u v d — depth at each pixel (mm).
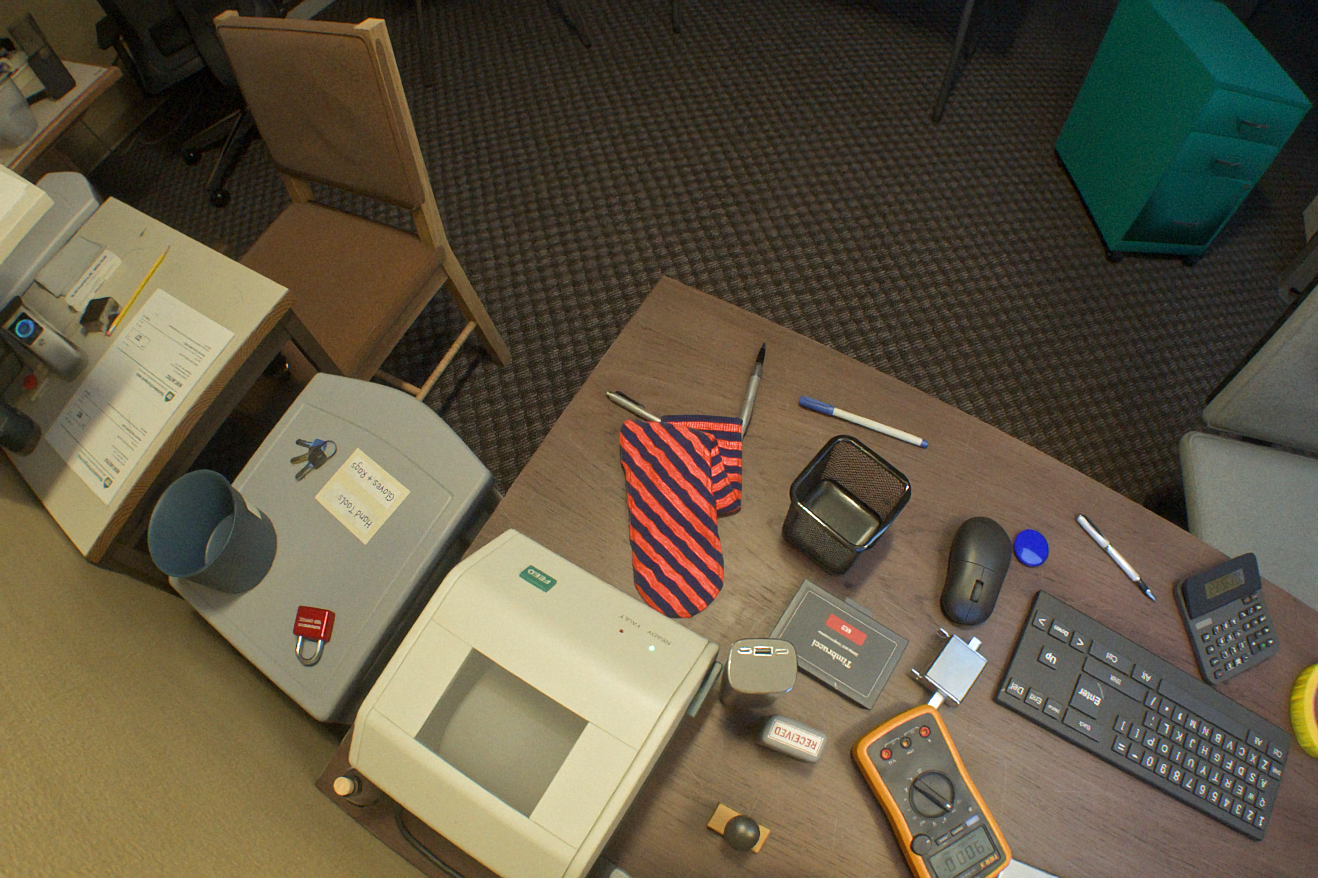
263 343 844
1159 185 1412
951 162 1883
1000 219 1779
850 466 696
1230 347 1566
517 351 1674
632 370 759
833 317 1660
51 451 756
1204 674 565
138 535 769
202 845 357
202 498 753
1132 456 1455
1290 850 478
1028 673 584
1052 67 2108
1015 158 1888
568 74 2156
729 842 499
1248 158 1279
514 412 1603
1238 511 912
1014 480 677
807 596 630
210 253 876
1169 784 522
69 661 441
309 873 424
